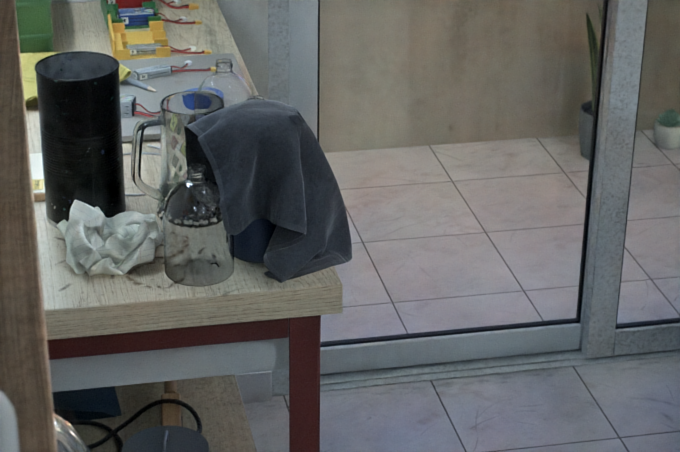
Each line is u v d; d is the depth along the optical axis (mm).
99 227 1913
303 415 1986
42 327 783
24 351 762
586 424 3207
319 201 1923
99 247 1901
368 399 3281
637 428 3197
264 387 3253
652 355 3444
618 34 3099
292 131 1862
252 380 3240
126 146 2248
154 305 1854
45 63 1987
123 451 2397
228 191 1849
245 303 1877
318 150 1914
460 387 3326
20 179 936
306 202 1920
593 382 3350
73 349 1884
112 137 1976
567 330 3419
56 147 1963
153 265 1928
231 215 1855
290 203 1844
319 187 1926
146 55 2568
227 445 2589
